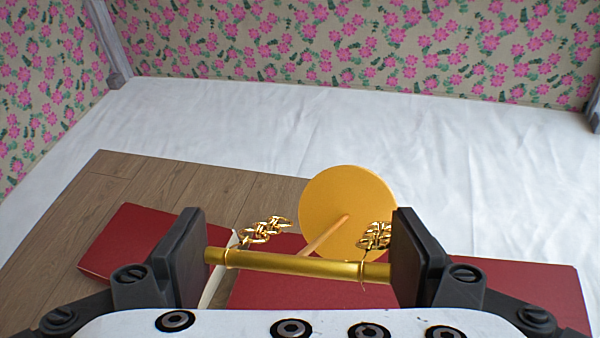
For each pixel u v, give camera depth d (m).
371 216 0.208
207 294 0.396
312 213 0.220
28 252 0.470
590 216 0.429
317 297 0.369
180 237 0.118
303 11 0.601
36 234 0.494
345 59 0.644
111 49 0.731
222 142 0.604
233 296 0.378
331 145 0.573
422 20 0.556
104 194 0.541
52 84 0.629
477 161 0.520
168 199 0.522
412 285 0.115
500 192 0.475
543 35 0.512
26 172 0.598
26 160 0.596
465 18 0.534
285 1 0.596
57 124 0.654
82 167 0.594
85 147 0.634
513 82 0.582
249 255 0.134
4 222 0.517
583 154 0.508
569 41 0.504
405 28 0.574
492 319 0.072
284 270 0.129
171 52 0.735
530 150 0.525
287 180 0.527
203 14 0.653
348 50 0.630
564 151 0.516
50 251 0.469
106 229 0.457
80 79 0.693
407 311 0.076
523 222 0.437
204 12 0.649
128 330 0.068
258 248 0.418
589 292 0.359
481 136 0.557
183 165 0.571
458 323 0.071
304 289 0.377
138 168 0.577
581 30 0.487
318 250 0.220
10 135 0.558
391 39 0.594
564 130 0.549
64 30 0.634
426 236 0.117
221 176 0.546
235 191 0.521
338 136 0.587
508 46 0.543
